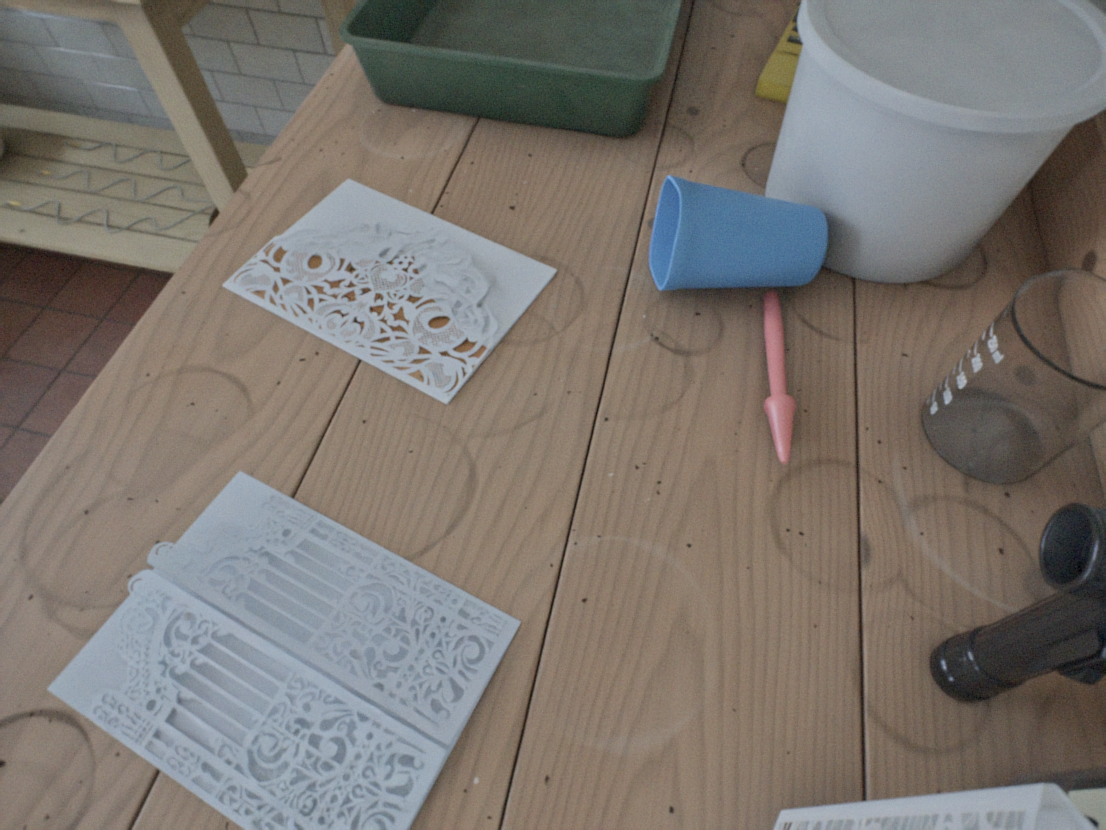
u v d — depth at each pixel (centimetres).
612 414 38.7
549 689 30.5
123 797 28.0
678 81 57.3
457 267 44.2
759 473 36.7
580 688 30.5
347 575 33.3
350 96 55.6
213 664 30.3
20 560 33.5
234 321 42.2
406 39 59.0
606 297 43.6
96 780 28.3
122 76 155.9
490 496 35.7
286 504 35.3
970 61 35.5
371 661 31.1
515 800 28.1
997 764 29.0
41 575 33.1
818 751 29.2
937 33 37.0
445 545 34.2
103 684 30.4
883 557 34.1
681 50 60.5
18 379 148.8
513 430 38.0
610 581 33.3
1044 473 36.9
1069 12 38.4
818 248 40.4
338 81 56.8
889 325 42.6
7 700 30.0
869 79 34.2
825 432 38.2
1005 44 36.4
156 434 37.6
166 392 39.2
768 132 53.5
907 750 29.3
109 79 157.5
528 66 47.8
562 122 52.3
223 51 144.2
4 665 30.8
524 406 38.9
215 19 138.3
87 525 34.6
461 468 36.7
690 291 44.0
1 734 29.2
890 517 35.3
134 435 37.6
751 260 40.3
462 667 30.3
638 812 27.9
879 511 35.5
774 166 46.3
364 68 52.0
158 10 78.5
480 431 38.0
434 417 38.4
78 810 27.7
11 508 35.1
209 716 29.7
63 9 80.1
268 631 30.5
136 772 28.5
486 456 37.1
